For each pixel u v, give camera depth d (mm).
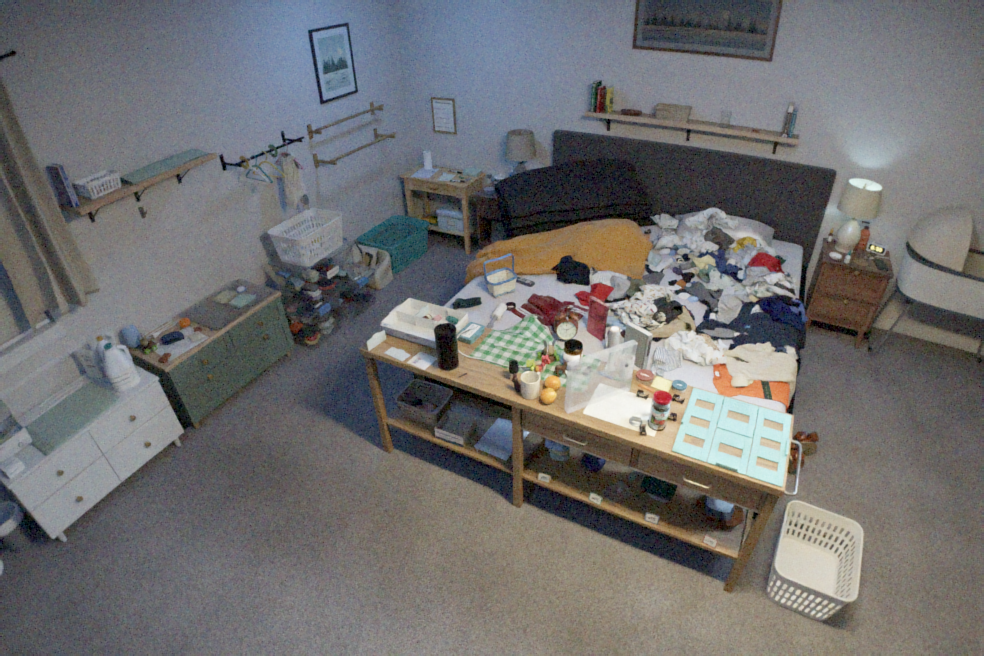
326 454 3039
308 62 3709
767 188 3667
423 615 2279
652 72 3707
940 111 2971
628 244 3429
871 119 3200
